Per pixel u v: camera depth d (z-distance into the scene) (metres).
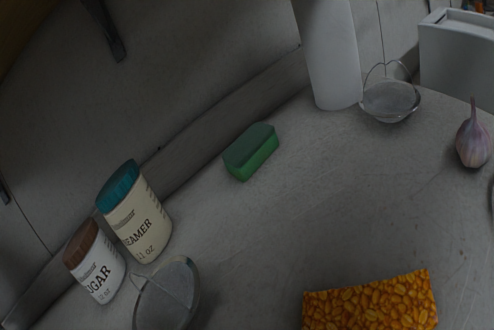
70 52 0.282
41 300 0.347
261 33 0.438
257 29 0.432
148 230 0.299
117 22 0.311
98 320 0.267
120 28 0.317
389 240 0.172
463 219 0.131
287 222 0.252
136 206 0.283
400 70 0.697
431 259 0.135
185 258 0.252
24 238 0.311
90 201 0.384
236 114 0.451
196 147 0.435
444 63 0.482
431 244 0.142
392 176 0.216
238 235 0.275
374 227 0.190
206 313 0.213
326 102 0.374
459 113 0.206
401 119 0.263
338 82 0.340
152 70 0.371
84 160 0.356
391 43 0.629
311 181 0.279
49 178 0.323
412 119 0.256
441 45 0.464
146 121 0.396
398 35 0.636
